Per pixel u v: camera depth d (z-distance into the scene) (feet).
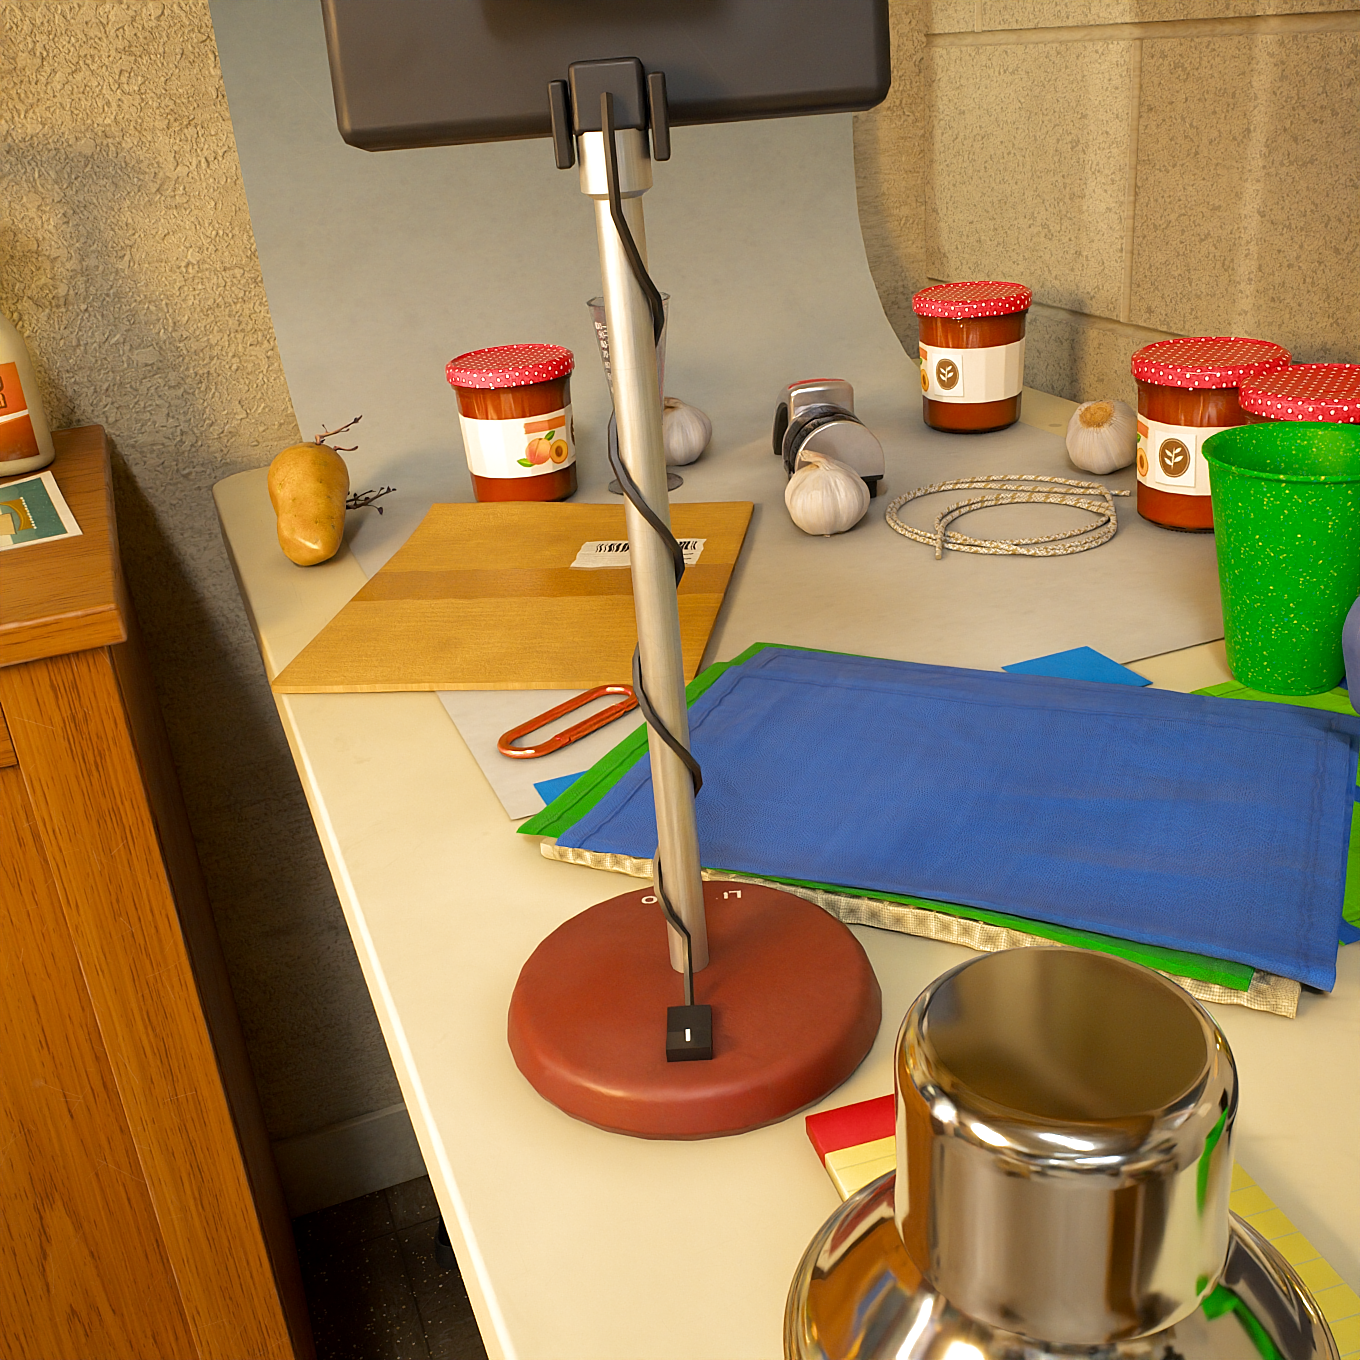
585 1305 1.178
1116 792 1.796
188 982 2.681
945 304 3.316
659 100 1.131
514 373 3.009
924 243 4.297
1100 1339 0.557
